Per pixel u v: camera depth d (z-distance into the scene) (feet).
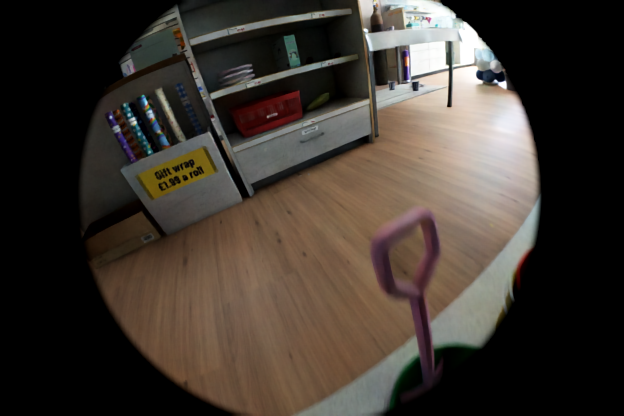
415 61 11.716
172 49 3.504
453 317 1.218
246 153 3.877
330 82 5.349
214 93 3.377
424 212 0.572
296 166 4.675
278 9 4.076
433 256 0.608
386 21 11.401
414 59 11.623
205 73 4.049
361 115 4.658
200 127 3.775
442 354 0.808
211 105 3.271
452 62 5.546
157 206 3.476
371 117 4.784
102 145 3.324
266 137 3.903
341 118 4.463
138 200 4.004
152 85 3.365
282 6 4.078
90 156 3.262
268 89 4.761
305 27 4.439
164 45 3.399
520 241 1.480
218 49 3.956
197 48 3.417
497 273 1.350
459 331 1.133
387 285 0.534
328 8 4.261
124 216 3.980
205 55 3.900
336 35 4.506
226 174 3.819
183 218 3.784
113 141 3.407
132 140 3.314
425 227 0.598
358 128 4.772
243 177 4.040
